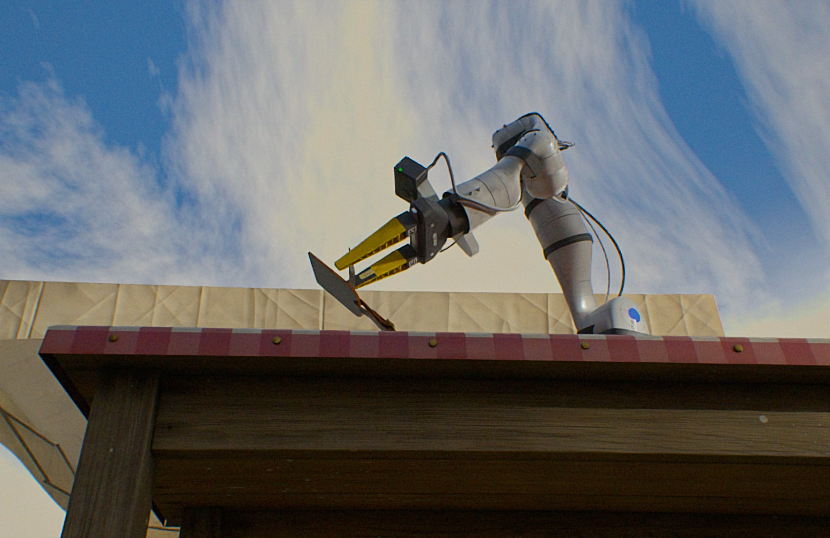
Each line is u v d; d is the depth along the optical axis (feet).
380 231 3.561
